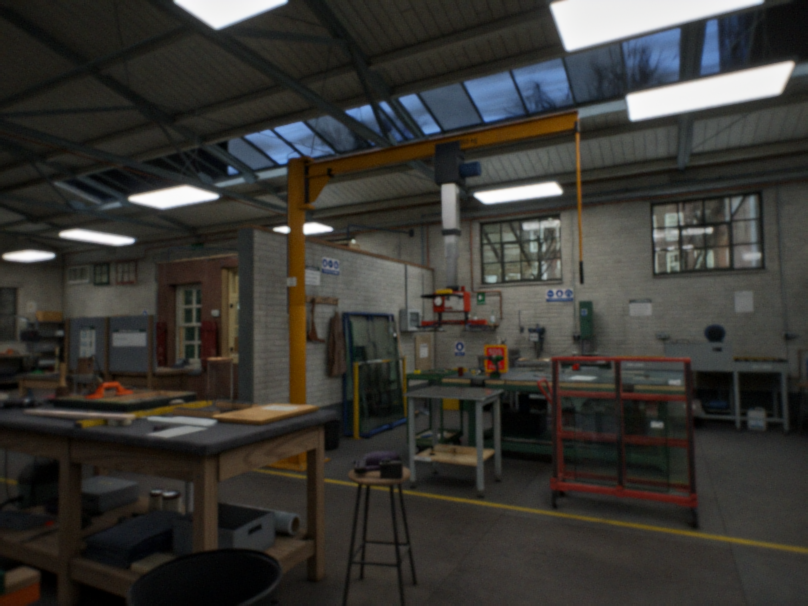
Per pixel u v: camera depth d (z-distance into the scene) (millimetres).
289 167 5327
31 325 13740
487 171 7730
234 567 1863
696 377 7343
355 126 5723
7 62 6697
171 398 3159
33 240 13861
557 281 8258
